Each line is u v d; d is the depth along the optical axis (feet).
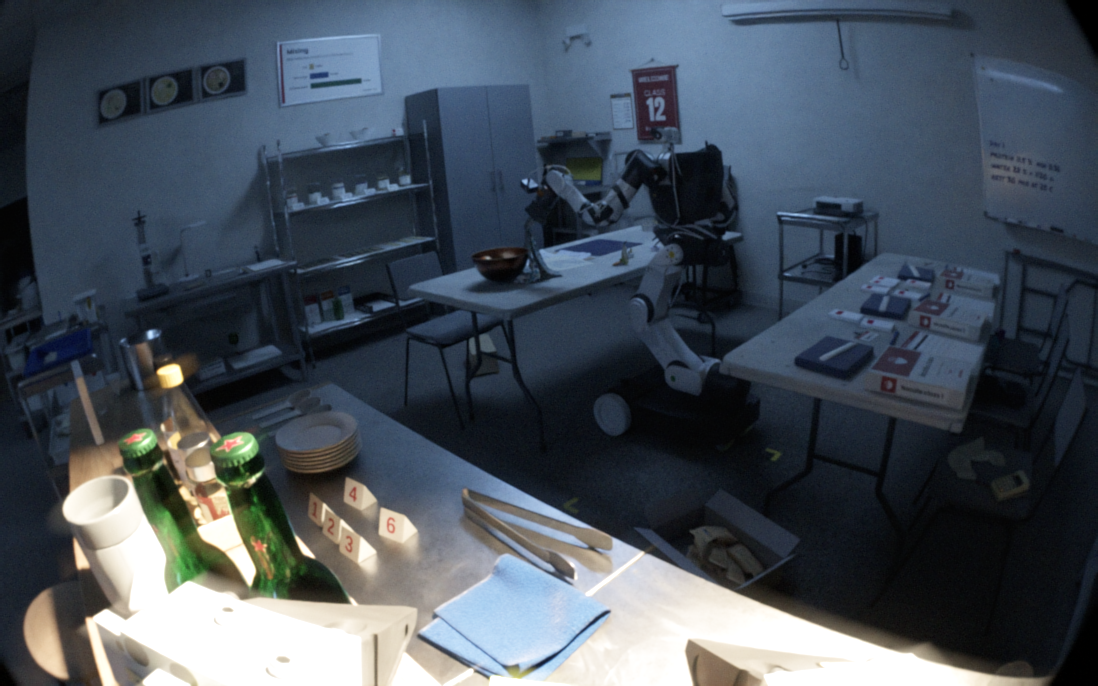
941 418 3.852
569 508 7.538
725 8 12.325
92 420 2.325
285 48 12.286
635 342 13.106
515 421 10.061
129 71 9.716
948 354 4.849
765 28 12.117
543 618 1.943
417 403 11.070
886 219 11.478
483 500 2.668
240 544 1.678
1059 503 5.005
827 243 12.826
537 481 8.235
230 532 1.648
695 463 8.220
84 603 1.258
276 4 11.779
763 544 5.805
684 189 7.775
